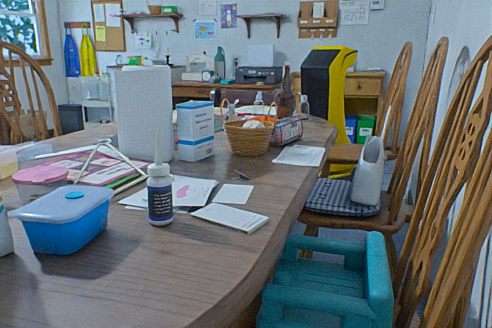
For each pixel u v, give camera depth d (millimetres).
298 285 966
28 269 628
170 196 772
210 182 993
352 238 2391
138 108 1133
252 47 4256
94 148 1228
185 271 617
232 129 1269
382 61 4140
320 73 2865
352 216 1593
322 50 2952
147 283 587
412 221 1036
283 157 1257
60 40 5344
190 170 1133
